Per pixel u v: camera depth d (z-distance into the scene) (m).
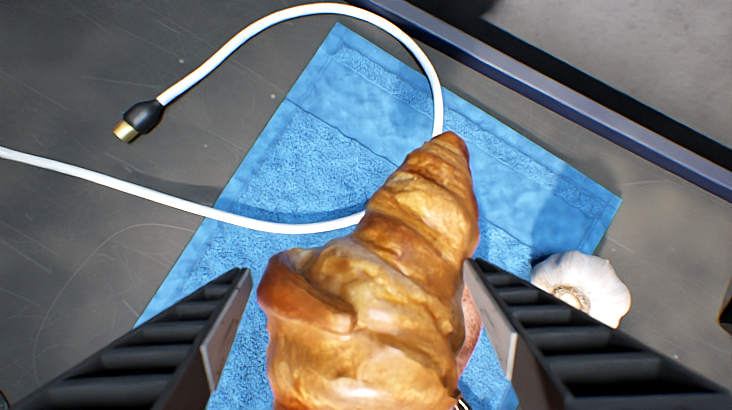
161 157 0.270
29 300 0.251
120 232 0.262
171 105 0.275
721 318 0.301
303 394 0.117
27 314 0.250
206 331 0.095
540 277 0.254
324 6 0.289
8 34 0.269
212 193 0.271
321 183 0.276
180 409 0.080
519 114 0.303
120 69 0.274
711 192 0.313
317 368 0.113
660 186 0.309
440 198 0.135
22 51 0.268
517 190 0.291
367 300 0.113
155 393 0.080
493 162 0.291
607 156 0.307
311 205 0.273
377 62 0.290
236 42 0.279
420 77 0.293
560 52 0.307
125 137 0.258
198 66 0.280
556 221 0.291
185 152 0.272
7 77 0.265
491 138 0.293
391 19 0.293
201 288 0.117
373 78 0.289
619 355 0.083
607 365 0.082
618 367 0.082
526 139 0.296
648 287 0.298
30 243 0.255
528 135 0.302
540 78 0.293
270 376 0.129
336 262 0.124
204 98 0.278
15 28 0.270
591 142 0.307
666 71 0.279
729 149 0.322
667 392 0.081
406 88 0.291
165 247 0.264
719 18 0.230
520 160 0.294
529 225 0.289
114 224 0.262
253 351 0.258
